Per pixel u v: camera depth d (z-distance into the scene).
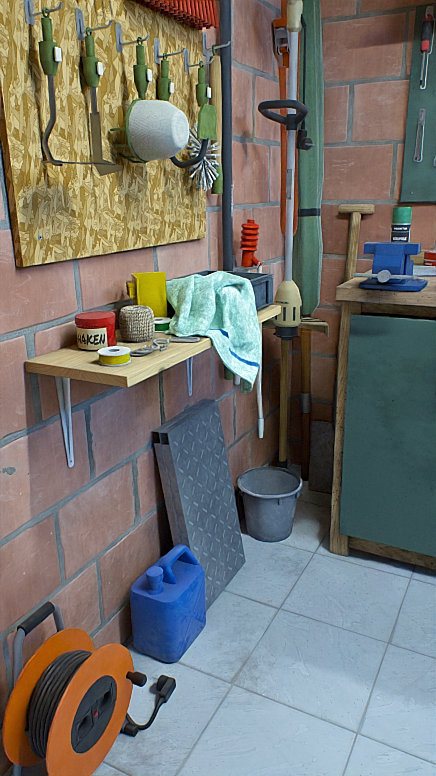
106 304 1.384
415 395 1.726
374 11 2.040
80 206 1.236
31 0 1.057
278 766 1.295
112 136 1.297
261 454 2.378
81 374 1.118
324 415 2.548
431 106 2.020
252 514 2.073
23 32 1.053
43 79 1.106
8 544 1.209
